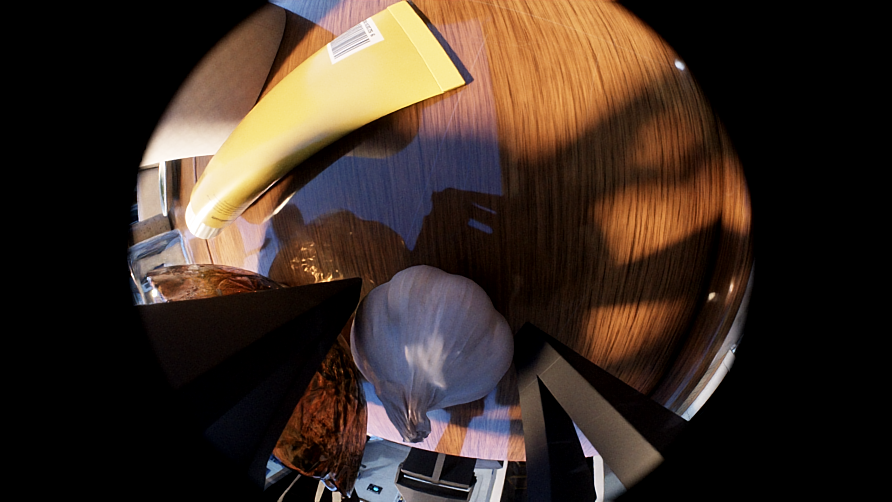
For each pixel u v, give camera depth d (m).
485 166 0.066
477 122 0.062
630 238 0.060
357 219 0.084
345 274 0.095
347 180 0.080
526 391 0.052
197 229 0.080
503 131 0.061
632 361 0.072
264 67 0.066
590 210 0.062
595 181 0.058
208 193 0.067
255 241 0.109
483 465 0.288
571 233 0.066
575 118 0.054
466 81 0.058
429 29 0.053
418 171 0.072
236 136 0.061
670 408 0.053
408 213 0.078
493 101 0.059
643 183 0.053
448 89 0.058
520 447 0.113
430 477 0.178
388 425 0.139
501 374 0.051
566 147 0.058
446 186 0.072
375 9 0.052
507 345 0.054
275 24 0.053
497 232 0.072
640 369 0.072
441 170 0.070
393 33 0.053
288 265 0.105
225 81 0.052
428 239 0.079
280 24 0.056
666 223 0.054
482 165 0.067
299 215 0.092
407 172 0.073
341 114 0.062
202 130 0.062
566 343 0.078
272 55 0.065
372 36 0.053
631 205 0.057
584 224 0.064
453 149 0.067
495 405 0.100
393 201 0.078
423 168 0.072
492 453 0.123
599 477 0.411
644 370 0.072
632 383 0.076
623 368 0.075
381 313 0.054
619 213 0.059
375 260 0.088
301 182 0.086
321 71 0.056
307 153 0.069
